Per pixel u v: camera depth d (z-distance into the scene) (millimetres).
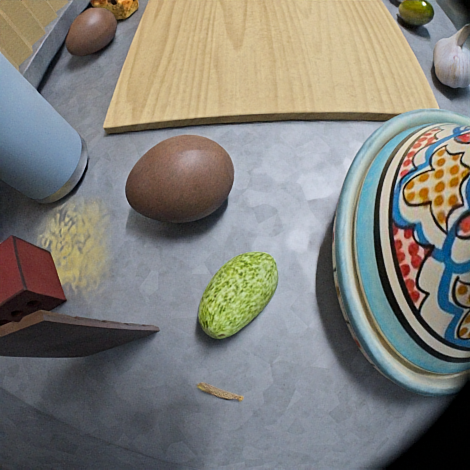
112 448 163
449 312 92
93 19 325
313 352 166
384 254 131
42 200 268
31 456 116
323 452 129
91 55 376
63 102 348
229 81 263
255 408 161
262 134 244
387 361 115
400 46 223
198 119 259
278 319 183
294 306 183
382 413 127
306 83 237
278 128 242
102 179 276
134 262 232
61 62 397
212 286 169
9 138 197
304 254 196
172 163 186
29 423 163
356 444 123
